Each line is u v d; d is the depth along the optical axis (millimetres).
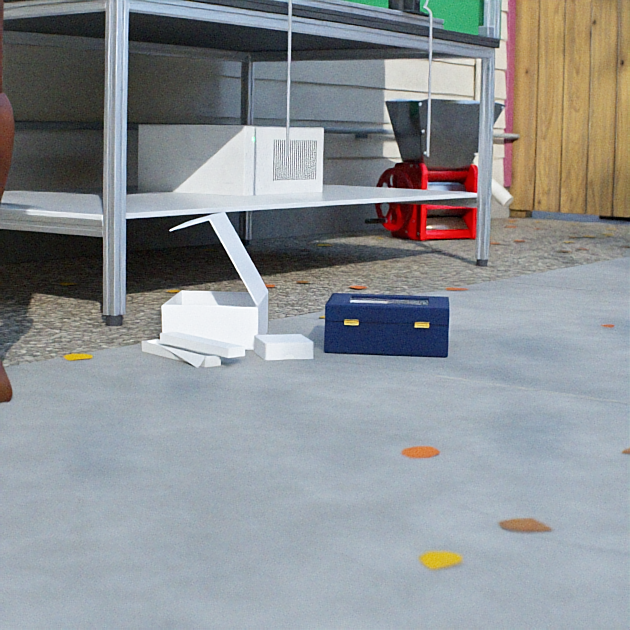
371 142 5363
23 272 3558
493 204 6343
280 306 2960
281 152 3575
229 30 3482
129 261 3906
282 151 3578
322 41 3839
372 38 3306
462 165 4953
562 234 5410
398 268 3856
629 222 6337
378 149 5409
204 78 4452
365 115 5301
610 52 6042
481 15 3925
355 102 5237
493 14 3857
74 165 3984
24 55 3750
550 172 6309
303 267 3827
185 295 2558
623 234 5517
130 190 3668
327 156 5101
